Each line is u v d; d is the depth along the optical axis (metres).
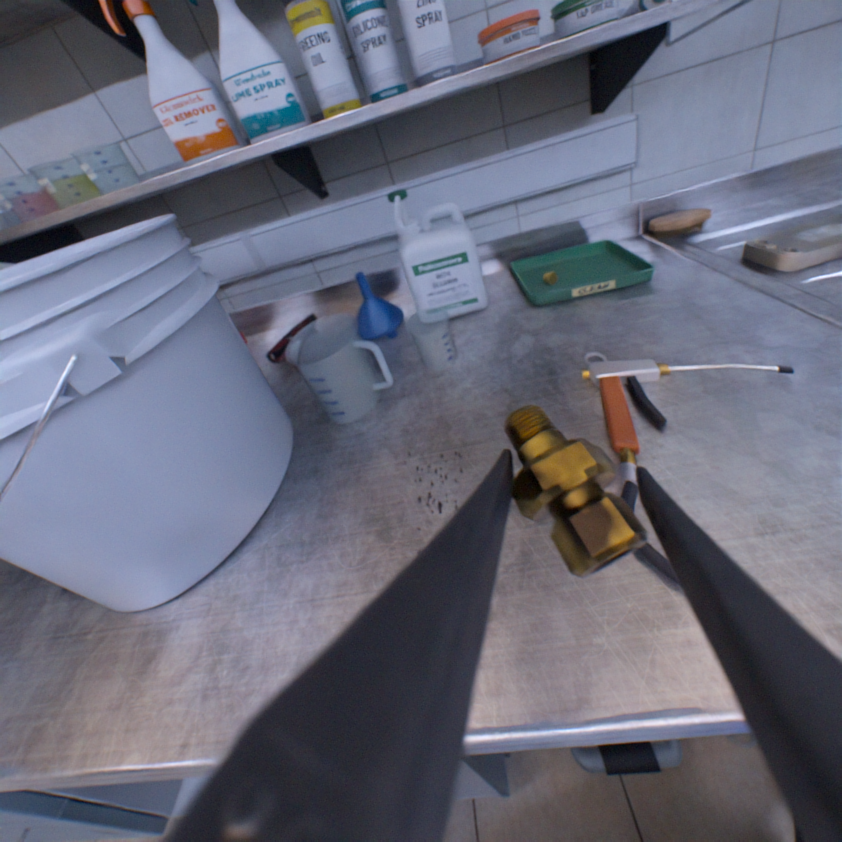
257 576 0.324
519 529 0.295
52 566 0.271
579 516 0.100
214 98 0.472
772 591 0.223
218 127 0.482
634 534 0.094
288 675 0.255
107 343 0.247
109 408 0.257
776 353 0.372
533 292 0.614
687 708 0.193
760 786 0.554
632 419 0.354
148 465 0.281
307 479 0.405
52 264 0.225
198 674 0.271
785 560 0.233
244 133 0.613
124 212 0.680
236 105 0.467
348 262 0.737
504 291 0.653
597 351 0.450
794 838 0.512
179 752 0.236
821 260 0.476
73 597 0.359
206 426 0.322
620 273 0.588
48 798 0.500
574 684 0.213
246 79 0.448
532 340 0.506
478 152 0.632
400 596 0.063
